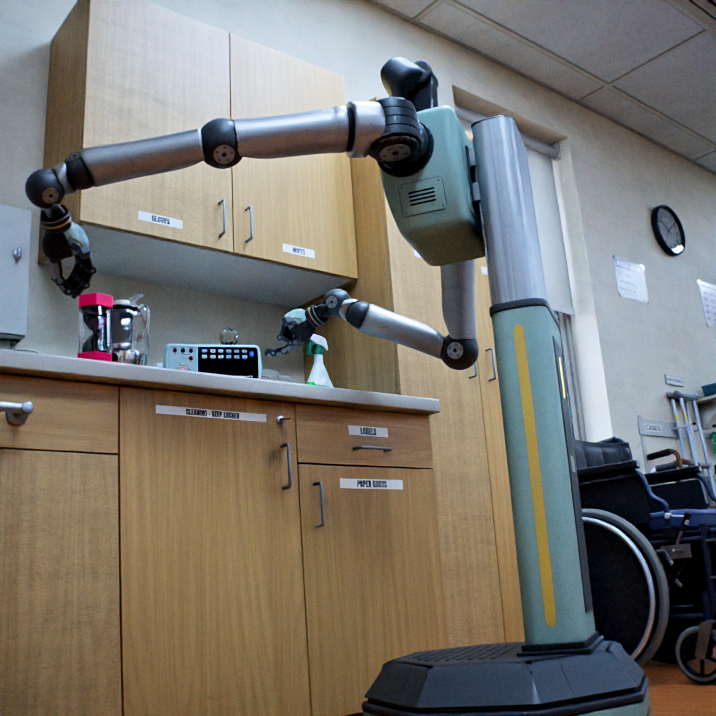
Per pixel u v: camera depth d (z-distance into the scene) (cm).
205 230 237.9
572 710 137.1
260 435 200.8
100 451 174.5
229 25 306.6
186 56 248.4
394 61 193.8
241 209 247.8
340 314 223.6
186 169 238.7
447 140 176.8
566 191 434.6
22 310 221.6
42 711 154.0
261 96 263.6
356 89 341.9
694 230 506.0
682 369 454.7
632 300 438.1
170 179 234.4
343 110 166.1
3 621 153.8
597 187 443.9
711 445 455.8
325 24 339.9
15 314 220.1
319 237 264.6
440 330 267.1
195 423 190.5
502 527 263.4
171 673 172.1
